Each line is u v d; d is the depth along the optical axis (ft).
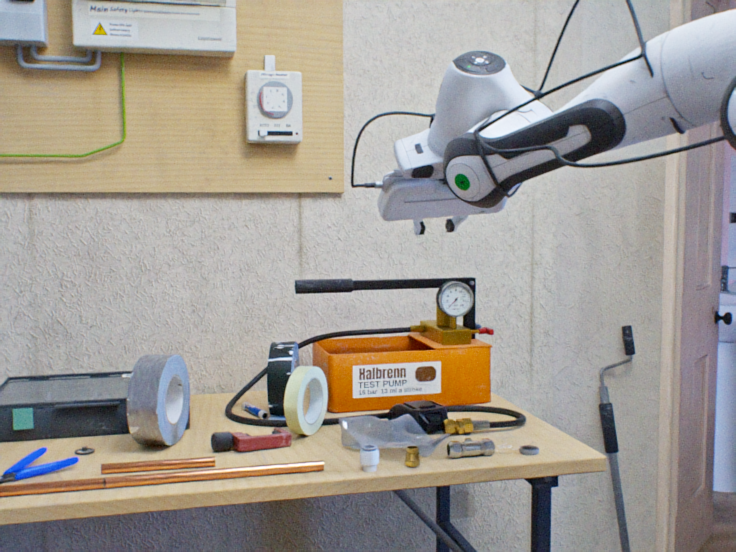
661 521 7.367
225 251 5.749
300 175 5.775
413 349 5.870
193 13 5.315
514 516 6.467
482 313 6.253
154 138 5.519
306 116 5.750
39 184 5.371
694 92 2.825
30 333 5.488
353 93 5.869
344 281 5.354
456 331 5.340
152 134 5.513
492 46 6.087
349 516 6.139
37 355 5.511
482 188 3.404
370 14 5.849
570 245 6.452
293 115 5.578
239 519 5.940
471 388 5.328
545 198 6.295
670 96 2.886
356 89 5.872
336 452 4.316
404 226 6.045
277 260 5.842
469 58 3.590
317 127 5.775
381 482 3.941
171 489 3.757
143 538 5.786
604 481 6.921
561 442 4.480
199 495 3.736
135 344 5.658
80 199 5.490
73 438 4.603
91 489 3.762
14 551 5.585
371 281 5.406
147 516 5.780
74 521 5.663
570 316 6.512
